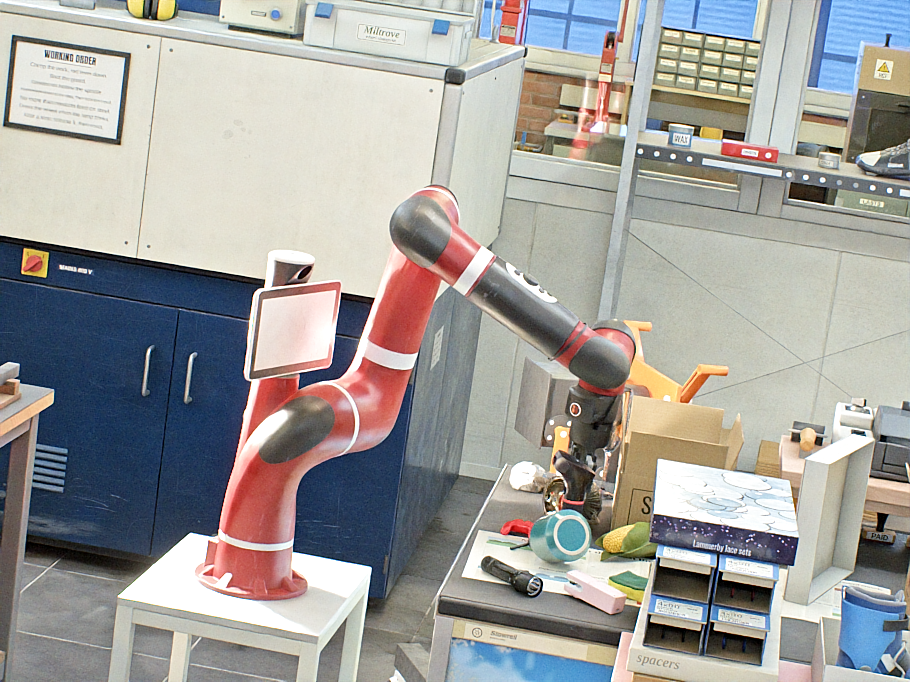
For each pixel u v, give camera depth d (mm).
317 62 5484
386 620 5783
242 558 3919
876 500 3993
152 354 5709
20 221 5663
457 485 7231
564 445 4820
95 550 5863
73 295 5712
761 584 3045
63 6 5679
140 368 5720
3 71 5602
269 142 5536
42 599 5559
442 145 5471
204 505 5759
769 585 3043
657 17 6943
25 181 5643
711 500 3231
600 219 7159
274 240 5577
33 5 5561
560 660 3509
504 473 4334
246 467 3881
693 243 7130
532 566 3741
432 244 3741
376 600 5935
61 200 5638
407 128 5481
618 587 3637
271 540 3920
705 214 7095
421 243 3743
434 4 5812
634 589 3625
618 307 7200
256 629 3779
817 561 3906
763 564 3097
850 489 3969
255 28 5693
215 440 5725
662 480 3307
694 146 6742
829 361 7132
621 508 3950
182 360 5701
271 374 3859
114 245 5639
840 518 3984
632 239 7155
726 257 7122
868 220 7034
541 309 3755
